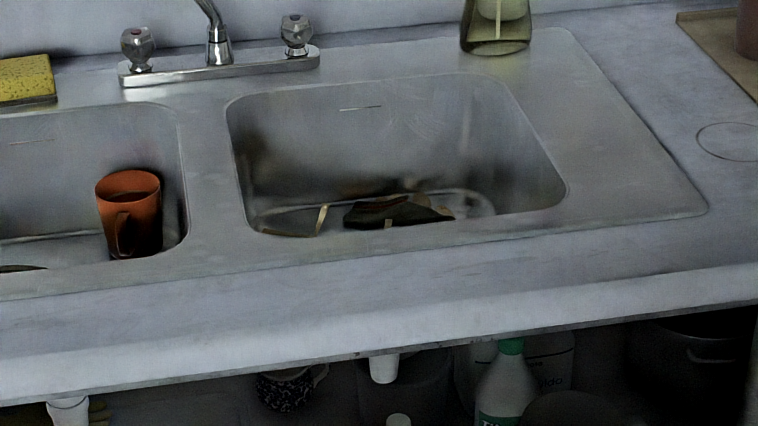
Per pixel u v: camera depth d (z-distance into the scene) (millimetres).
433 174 1646
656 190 1329
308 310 1161
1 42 1605
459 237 1253
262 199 1608
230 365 1134
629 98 1520
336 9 1673
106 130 1526
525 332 1227
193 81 1563
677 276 1203
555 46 1640
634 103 1508
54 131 1513
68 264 1525
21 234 1569
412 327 1155
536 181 1443
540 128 1449
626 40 1663
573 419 1597
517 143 1506
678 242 1251
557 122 1461
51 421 1860
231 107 1521
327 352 1149
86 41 1627
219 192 1335
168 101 1518
